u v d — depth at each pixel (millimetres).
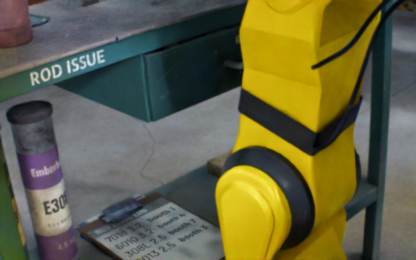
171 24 939
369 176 1545
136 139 2458
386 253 1669
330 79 698
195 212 1489
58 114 2751
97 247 1377
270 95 742
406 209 1863
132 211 1427
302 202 748
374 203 1560
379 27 630
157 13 970
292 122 730
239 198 767
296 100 719
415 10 4037
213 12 993
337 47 685
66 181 2176
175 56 952
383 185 1554
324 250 860
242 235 788
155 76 935
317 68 645
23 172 1163
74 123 2646
